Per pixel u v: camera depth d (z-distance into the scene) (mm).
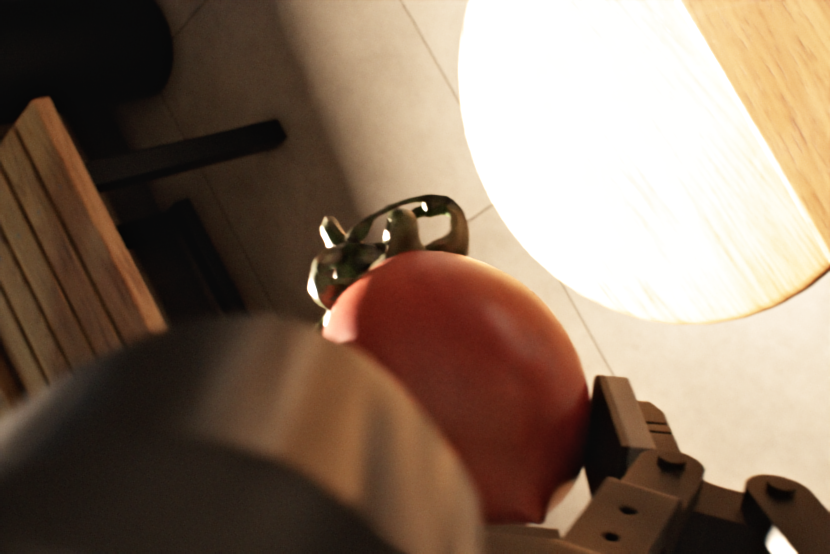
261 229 2007
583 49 759
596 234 789
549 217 810
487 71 812
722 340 1473
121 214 2117
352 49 1759
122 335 1580
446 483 54
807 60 376
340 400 50
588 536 158
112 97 1992
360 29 1737
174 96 2069
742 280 725
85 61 1888
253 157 1972
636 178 758
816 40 372
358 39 1745
